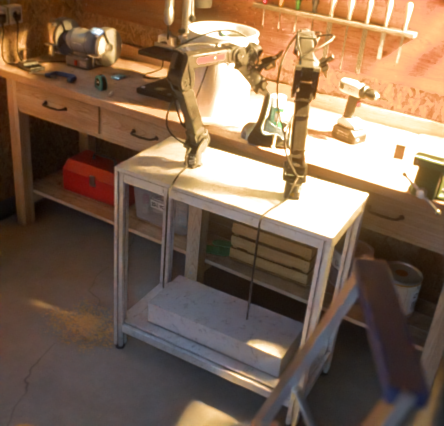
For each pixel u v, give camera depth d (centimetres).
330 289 285.9
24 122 325.1
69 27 322.6
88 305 294.0
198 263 293.8
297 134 214.6
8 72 305.9
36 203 375.5
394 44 266.2
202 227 285.5
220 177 228.9
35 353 262.7
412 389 91.0
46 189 347.9
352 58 278.0
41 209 369.9
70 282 308.7
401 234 232.9
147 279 316.6
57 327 278.4
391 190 224.7
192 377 258.2
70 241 341.8
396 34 258.7
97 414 236.6
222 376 244.8
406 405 90.6
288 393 138.2
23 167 334.6
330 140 260.6
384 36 263.4
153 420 236.4
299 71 210.7
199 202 217.0
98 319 285.6
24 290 299.9
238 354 245.9
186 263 296.9
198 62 214.2
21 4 319.2
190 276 298.7
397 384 91.6
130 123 281.9
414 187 209.4
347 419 245.2
